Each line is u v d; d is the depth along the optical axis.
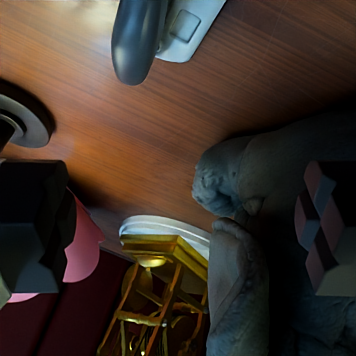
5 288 0.063
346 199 0.056
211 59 0.265
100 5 0.255
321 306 0.217
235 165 0.292
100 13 0.260
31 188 0.059
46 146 0.444
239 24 0.236
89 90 0.334
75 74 0.321
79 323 1.082
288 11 0.220
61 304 1.087
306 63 0.245
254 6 0.223
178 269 0.522
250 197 0.262
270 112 0.291
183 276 0.569
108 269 1.155
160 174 0.420
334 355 0.212
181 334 0.537
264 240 0.245
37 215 0.055
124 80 0.225
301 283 0.223
